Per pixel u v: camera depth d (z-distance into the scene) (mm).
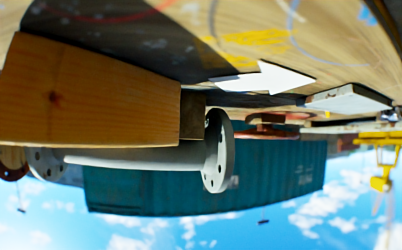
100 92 129
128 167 299
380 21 56
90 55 118
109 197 2423
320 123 658
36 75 78
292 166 3572
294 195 3570
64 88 100
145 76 173
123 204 2498
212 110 364
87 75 117
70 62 102
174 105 211
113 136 140
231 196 3137
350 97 181
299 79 181
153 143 181
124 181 2539
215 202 3010
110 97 138
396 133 1575
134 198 2549
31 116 77
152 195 2719
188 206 2872
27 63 70
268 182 3396
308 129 674
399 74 99
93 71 122
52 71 90
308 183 3738
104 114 133
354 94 165
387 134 1746
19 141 67
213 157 318
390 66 94
